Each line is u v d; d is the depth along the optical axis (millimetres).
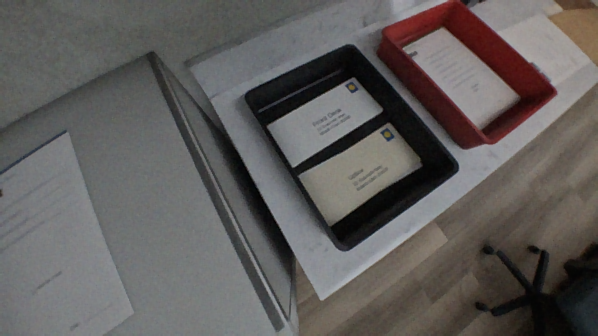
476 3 492
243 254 201
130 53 269
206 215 212
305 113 380
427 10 407
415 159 361
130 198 217
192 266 197
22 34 186
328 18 386
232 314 185
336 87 398
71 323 179
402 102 336
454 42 447
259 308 187
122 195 218
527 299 967
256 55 374
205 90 380
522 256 1141
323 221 278
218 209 214
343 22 417
